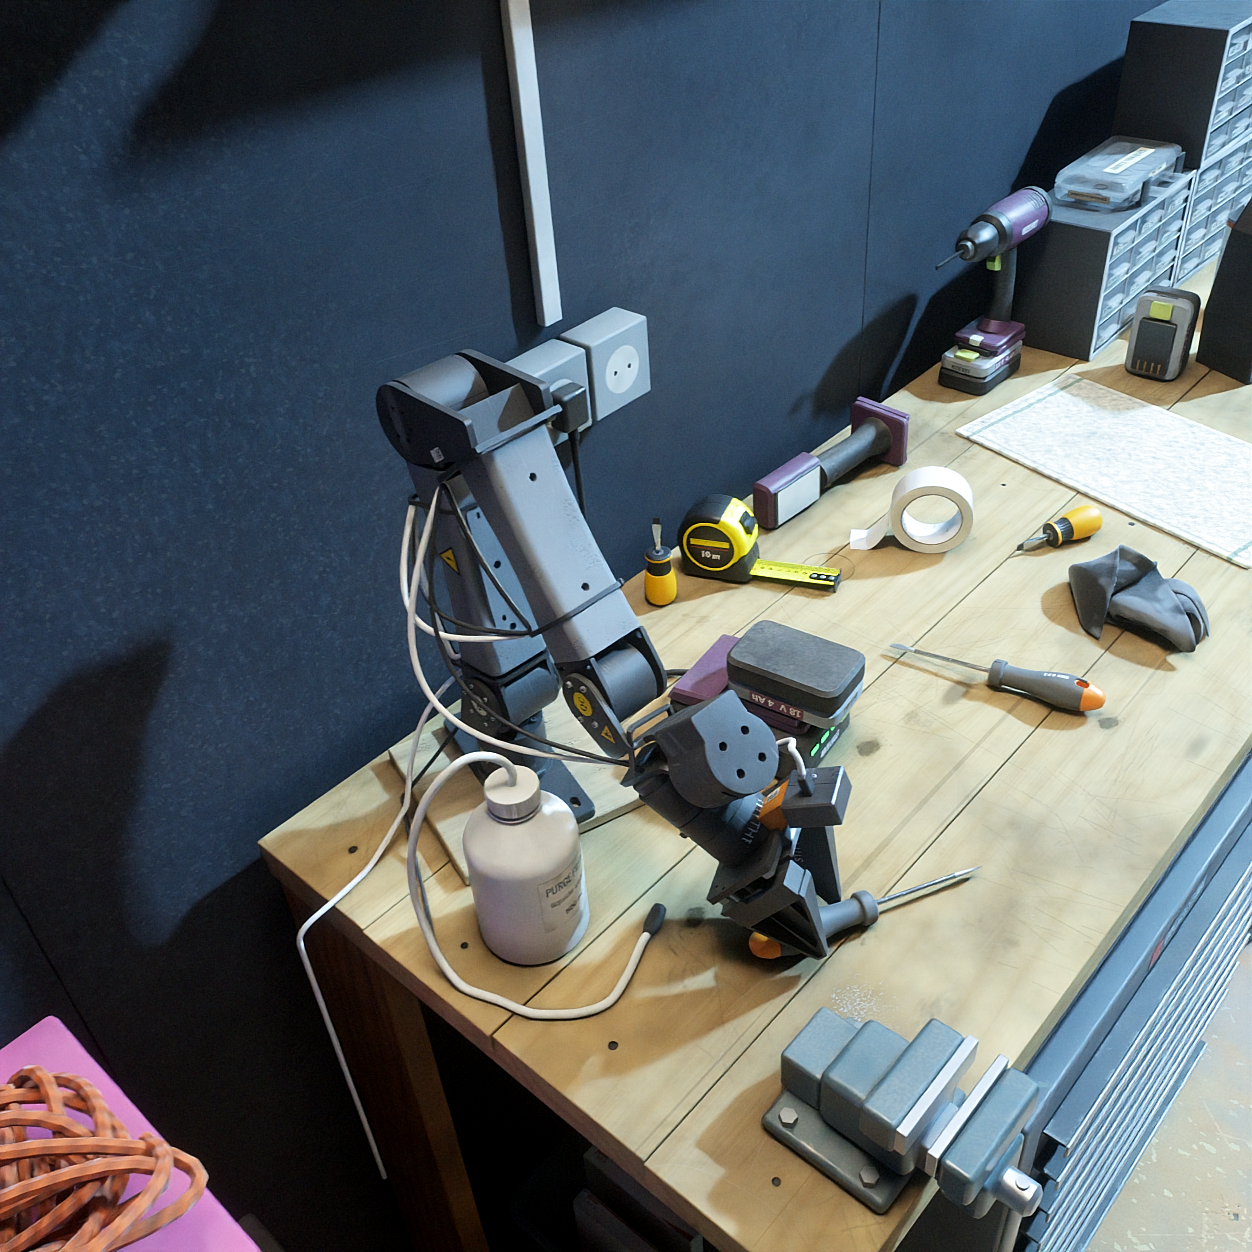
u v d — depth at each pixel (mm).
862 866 1071
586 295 1239
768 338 1508
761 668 1121
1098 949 999
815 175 1453
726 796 867
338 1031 1315
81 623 955
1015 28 1667
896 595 1370
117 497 937
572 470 1325
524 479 897
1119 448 1574
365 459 1105
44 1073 808
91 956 1087
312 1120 1418
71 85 802
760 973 991
